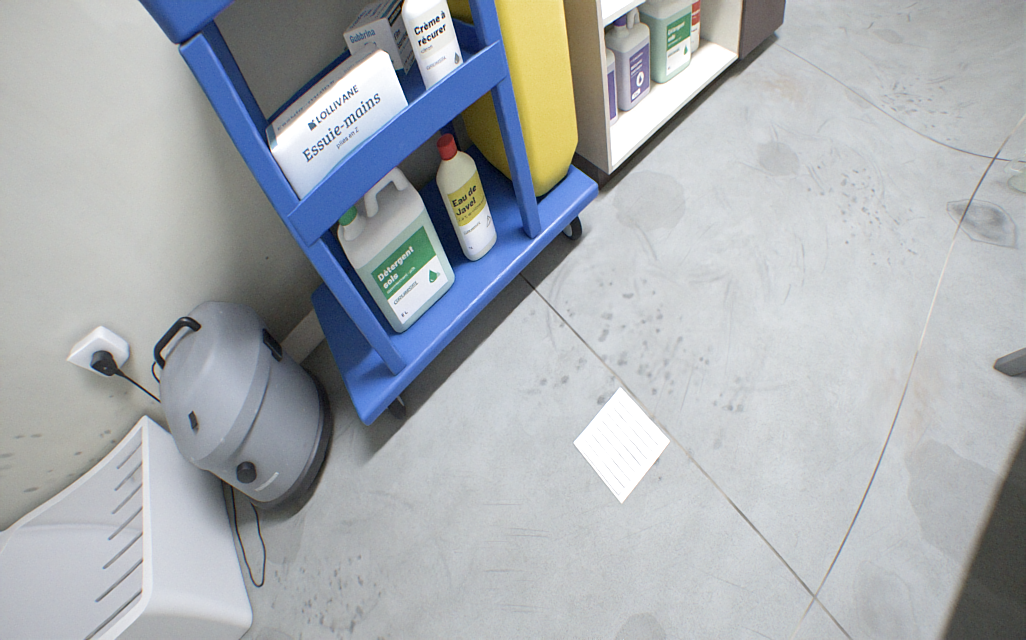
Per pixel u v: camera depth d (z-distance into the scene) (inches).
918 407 29.25
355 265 30.92
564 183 42.26
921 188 40.04
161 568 25.12
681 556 30.23
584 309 42.51
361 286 41.82
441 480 37.30
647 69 48.27
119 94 22.35
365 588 33.81
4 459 27.83
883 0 63.36
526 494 35.20
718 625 27.15
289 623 33.05
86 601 29.55
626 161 50.61
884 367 32.09
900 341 32.61
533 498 34.92
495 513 34.96
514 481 35.94
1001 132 41.35
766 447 32.34
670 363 37.86
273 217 37.23
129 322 29.10
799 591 26.41
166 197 27.67
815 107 50.27
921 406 29.19
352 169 23.93
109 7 20.66
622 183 49.66
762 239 41.84
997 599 22.19
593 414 37.25
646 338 39.55
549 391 39.19
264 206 35.97
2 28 19.59
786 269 39.54
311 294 43.30
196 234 31.53
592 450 35.71
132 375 31.11
